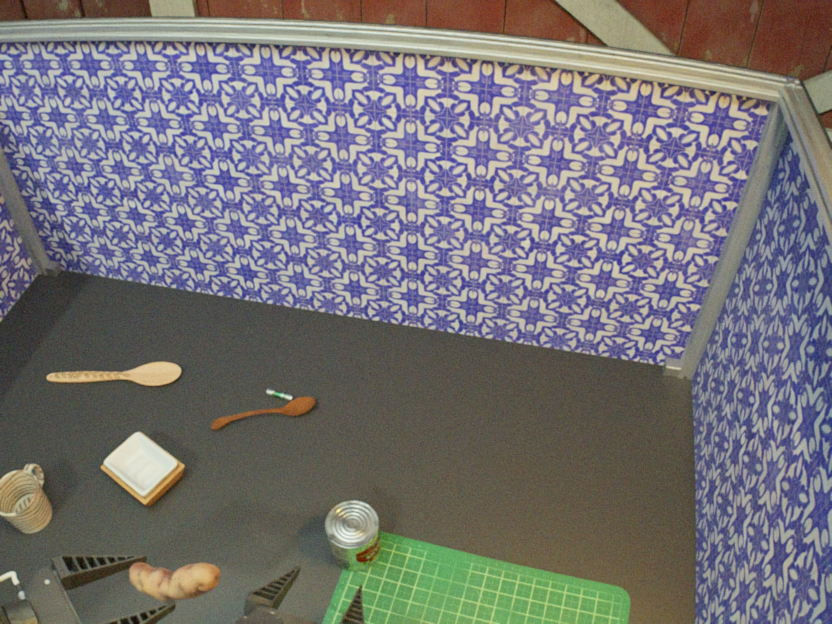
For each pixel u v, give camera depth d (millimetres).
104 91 1202
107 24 1067
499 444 1245
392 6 1484
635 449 1229
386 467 1216
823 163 742
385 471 1210
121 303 1518
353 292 1426
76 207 1439
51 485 1182
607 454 1223
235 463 1223
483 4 1435
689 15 1340
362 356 1399
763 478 846
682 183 1073
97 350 1418
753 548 827
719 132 995
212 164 1271
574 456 1223
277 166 1241
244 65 1106
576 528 1122
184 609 1026
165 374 1361
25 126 1304
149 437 1262
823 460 675
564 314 1335
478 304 1369
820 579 619
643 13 1363
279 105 1148
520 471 1204
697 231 1129
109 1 1674
